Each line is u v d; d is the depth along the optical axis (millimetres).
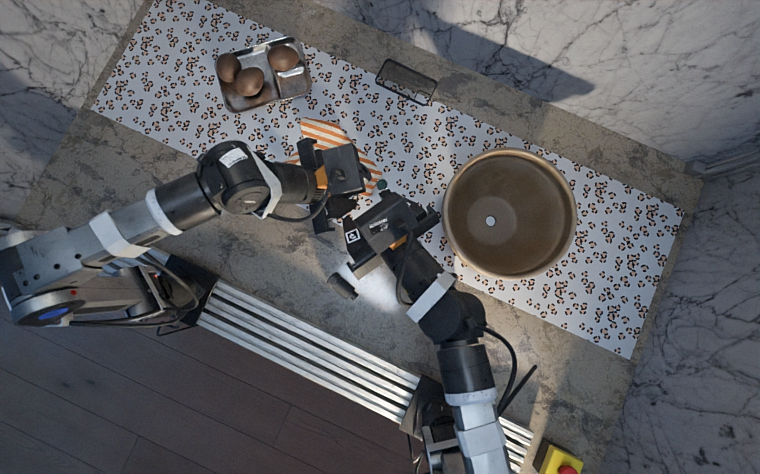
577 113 858
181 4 899
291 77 875
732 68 587
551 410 786
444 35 809
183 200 373
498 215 827
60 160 853
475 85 875
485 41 771
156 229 379
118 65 880
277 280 819
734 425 564
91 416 1455
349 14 886
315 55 883
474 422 359
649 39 603
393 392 766
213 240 830
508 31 718
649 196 841
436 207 838
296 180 454
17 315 354
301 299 814
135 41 887
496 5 673
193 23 893
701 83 637
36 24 711
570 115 865
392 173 848
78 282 387
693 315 718
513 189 806
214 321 779
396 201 407
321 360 769
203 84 874
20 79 726
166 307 622
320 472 1430
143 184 846
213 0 901
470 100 870
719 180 806
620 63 673
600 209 837
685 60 610
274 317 780
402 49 886
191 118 864
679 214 836
